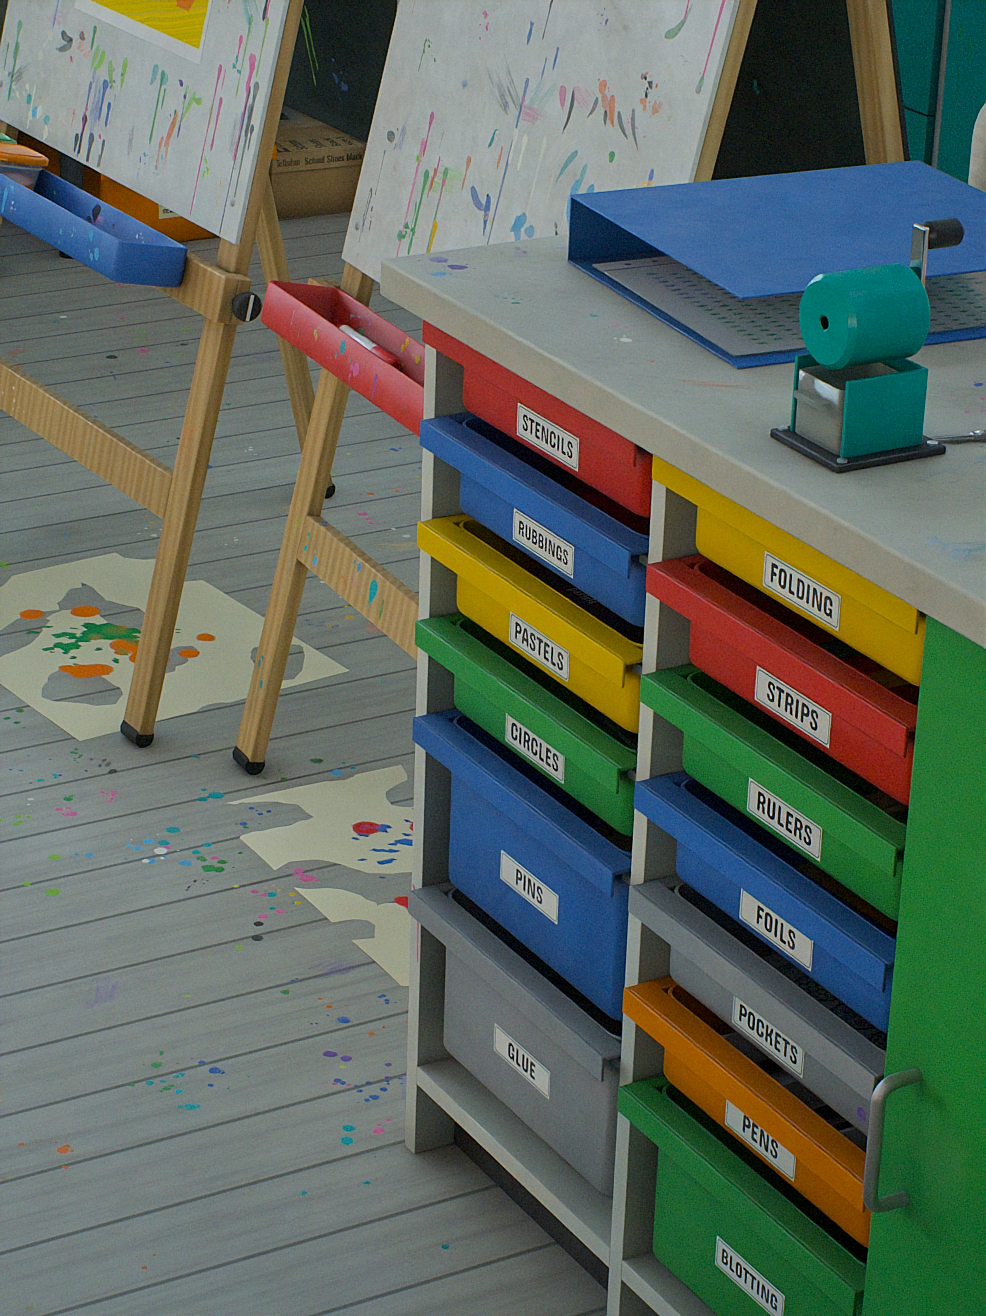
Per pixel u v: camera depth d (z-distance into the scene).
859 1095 2.346
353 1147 2.980
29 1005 3.190
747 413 2.336
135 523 4.327
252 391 4.807
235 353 4.958
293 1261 2.814
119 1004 3.197
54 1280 2.778
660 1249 2.634
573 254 2.647
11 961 3.267
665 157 2.990
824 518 2.170
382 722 3.797
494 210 3.245
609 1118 2.671
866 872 2.289
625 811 2.562
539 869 2.695
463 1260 2.824
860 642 2.246
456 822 2.807
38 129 3.898
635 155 3.033
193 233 5.461
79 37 3.822
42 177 3.837
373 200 3.458
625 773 2.550
